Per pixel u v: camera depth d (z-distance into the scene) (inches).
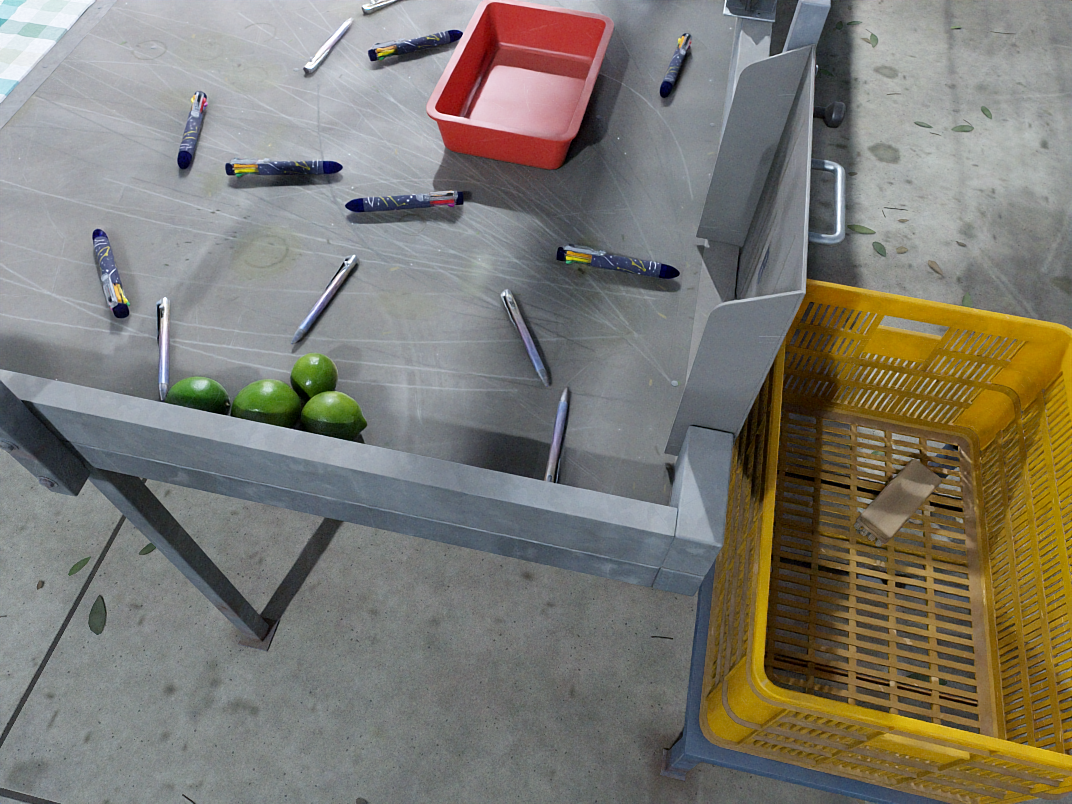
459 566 56.55
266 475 28.22
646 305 33.75
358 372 31.60
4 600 54.59
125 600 54.75
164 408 27.28
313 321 32.69
